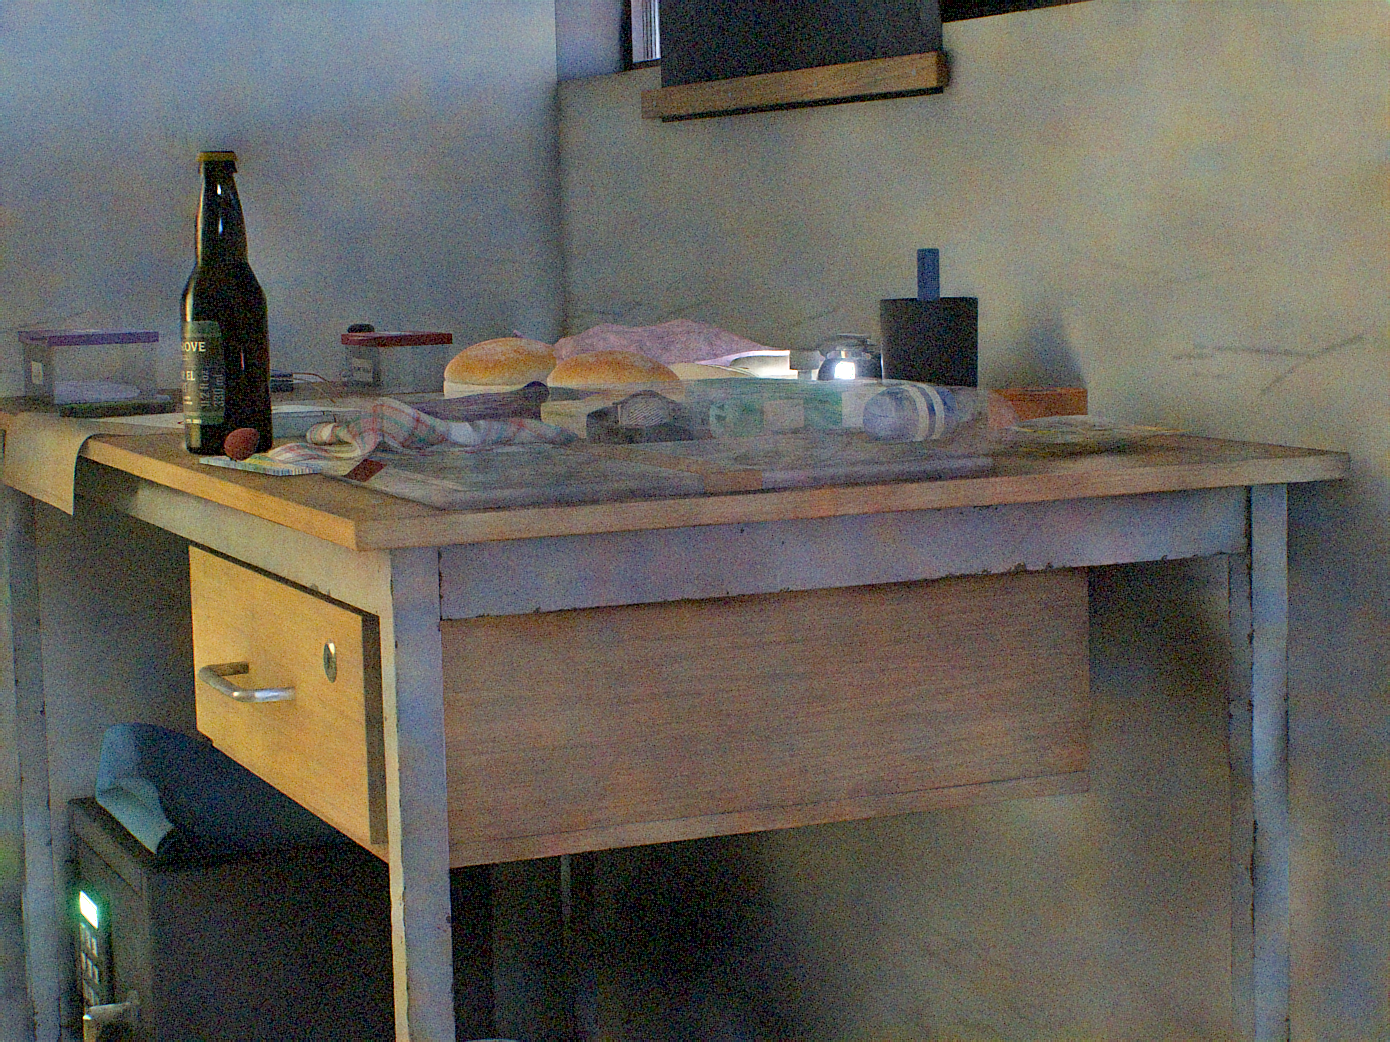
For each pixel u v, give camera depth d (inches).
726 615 73.18
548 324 131.44
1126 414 87.24
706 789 73.39
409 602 67.08
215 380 84.29
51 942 118.45
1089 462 74.98
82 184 122.47
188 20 123.66
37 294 122.12
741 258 112.91
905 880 103.22
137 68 122.97
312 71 126.02
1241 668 77.14
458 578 67.68
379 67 127.21
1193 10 82.42
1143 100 85.18
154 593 125.26
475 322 130.03
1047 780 77.41
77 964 115.74
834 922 109.03
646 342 99.37
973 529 73.08
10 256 121.53
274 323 126.33
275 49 125.28
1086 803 91.00
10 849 123.74
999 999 97.24
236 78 124.71
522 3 129.59
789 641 73.96
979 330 95.42
